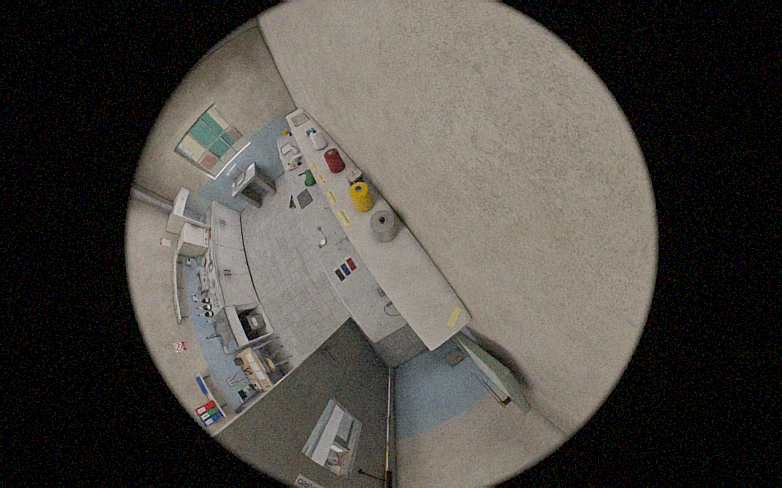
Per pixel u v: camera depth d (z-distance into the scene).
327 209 1.366
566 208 0.071
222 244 1.543
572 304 0.085
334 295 2.010
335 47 0.114
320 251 1.263
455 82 0.083
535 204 0.105
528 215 0.121
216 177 1.319
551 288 0.120
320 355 0.862
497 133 0.096
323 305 1.968
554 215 0.087
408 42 0.063
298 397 0.403
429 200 0.328
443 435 0.386
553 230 0.095
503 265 0.211
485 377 0.736
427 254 0.601
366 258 0.598
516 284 0.195
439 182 0.251
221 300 1.092
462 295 0.501
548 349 0.138
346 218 0.640
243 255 2.035
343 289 1.182
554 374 0.113
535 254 0.134
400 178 0.385
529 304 0.176
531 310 0.174
